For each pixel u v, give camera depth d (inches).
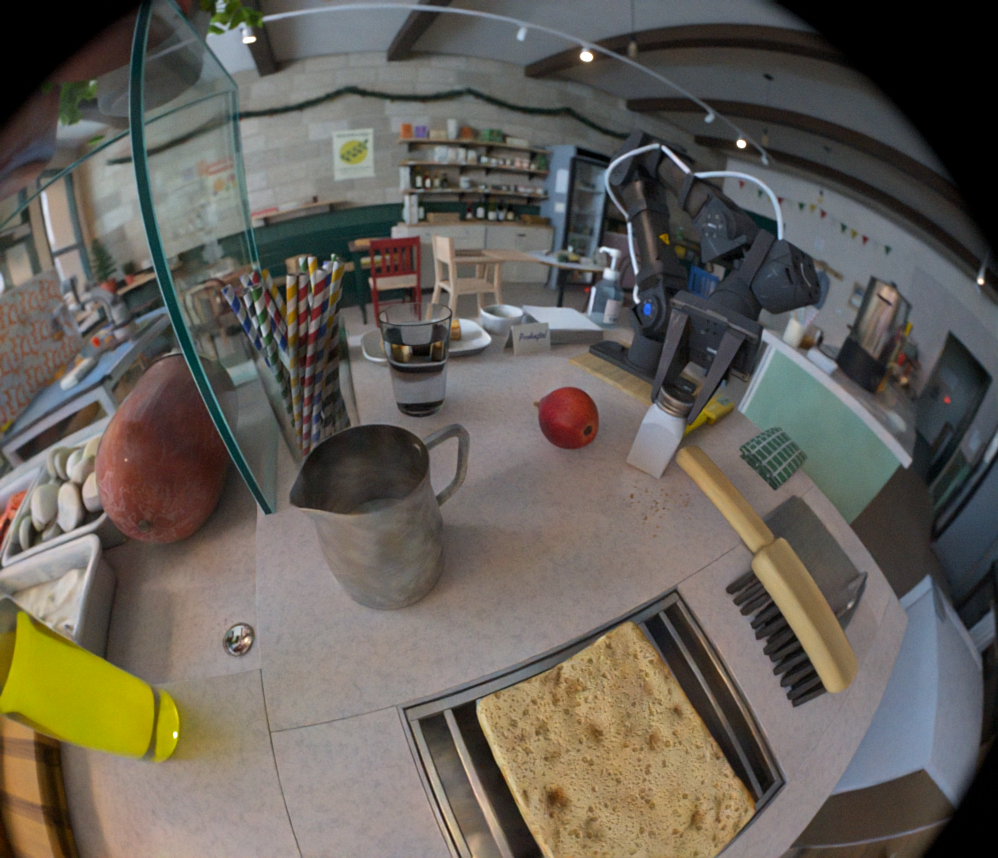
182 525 11.29
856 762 8.31
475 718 12.90
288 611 9.68
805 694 6.40
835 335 109.87
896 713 7.22
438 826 5.91
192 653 9.96
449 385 18.30
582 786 5.97
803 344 35.28
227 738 6.82
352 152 92.47
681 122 91.45
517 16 32.73
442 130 90.20
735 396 92.47
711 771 5.57
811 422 34.39
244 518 14.40
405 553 8.23
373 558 7.94
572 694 7.58
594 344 21.37
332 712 7.78
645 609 10.35
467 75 74.02
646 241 14.97
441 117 89.53
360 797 6.30
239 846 4.72
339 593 10.21
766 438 15.10
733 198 130.22
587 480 13.63
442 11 28.79
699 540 11.58
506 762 6.47
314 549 11.26
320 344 9.94
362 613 9.80
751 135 65.13
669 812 5.11
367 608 9.92
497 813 10.07
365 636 9.33
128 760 5.39
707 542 11.51
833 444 31.32
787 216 101.78
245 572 12.53
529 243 133.97
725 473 14.21
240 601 11.66
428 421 16.06
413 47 56.40
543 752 6.56
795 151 52.60
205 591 11.77
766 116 37.30
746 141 75.08
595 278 149.12
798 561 7.90
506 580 10.65
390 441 9.26
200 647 10.18
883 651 6.73
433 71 70.03
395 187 110.76
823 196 69.26
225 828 4.98
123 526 9.79
